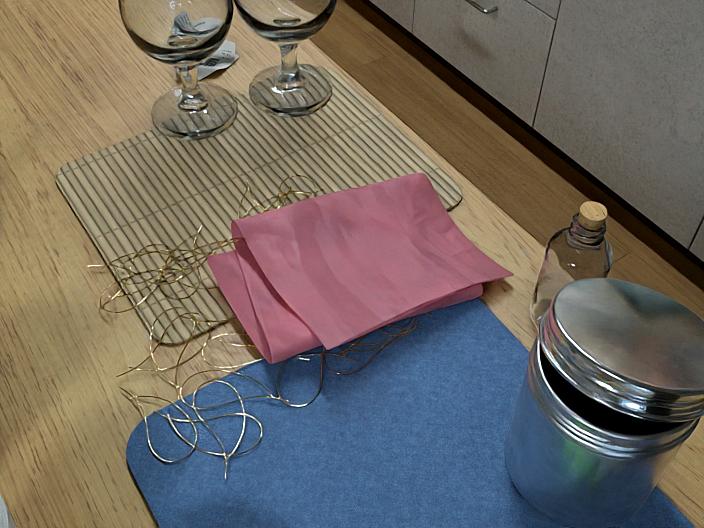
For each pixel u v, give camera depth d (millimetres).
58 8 779
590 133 1828
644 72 1623
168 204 605
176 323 533
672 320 404
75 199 608
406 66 2306
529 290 556
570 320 388
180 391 498
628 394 362
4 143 652
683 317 408
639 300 413
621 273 1811
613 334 385
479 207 607
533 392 399
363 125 664
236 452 472
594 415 488
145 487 458
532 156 2061
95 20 766
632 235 1885
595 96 1765
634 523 445
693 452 477
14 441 480
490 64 2019
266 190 615
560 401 379
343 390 500
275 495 455
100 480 464
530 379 403
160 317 537
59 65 720
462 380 505
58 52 733
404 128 666
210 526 443
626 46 1633
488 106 2190
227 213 599
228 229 588
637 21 1583
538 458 417
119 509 453
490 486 459
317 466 467
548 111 1914
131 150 643
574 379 375
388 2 2277
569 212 1933
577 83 1794
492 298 551
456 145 2087
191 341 527
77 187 616
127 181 620
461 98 2212
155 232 586
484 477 463
